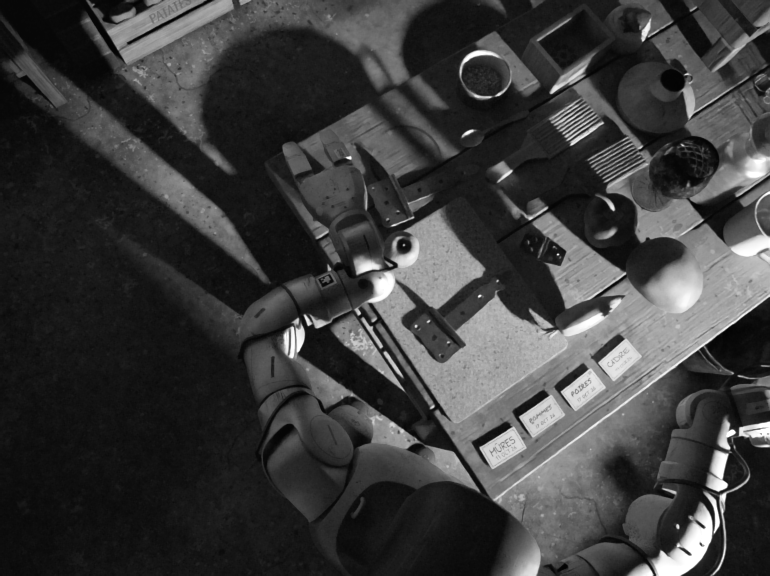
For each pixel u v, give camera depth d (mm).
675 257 868
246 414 1688
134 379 1688
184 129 1861
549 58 962
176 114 1870
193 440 1663
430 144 975
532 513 1683
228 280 1767
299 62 1939
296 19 1972
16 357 1680
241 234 1800
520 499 1689
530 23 1037
